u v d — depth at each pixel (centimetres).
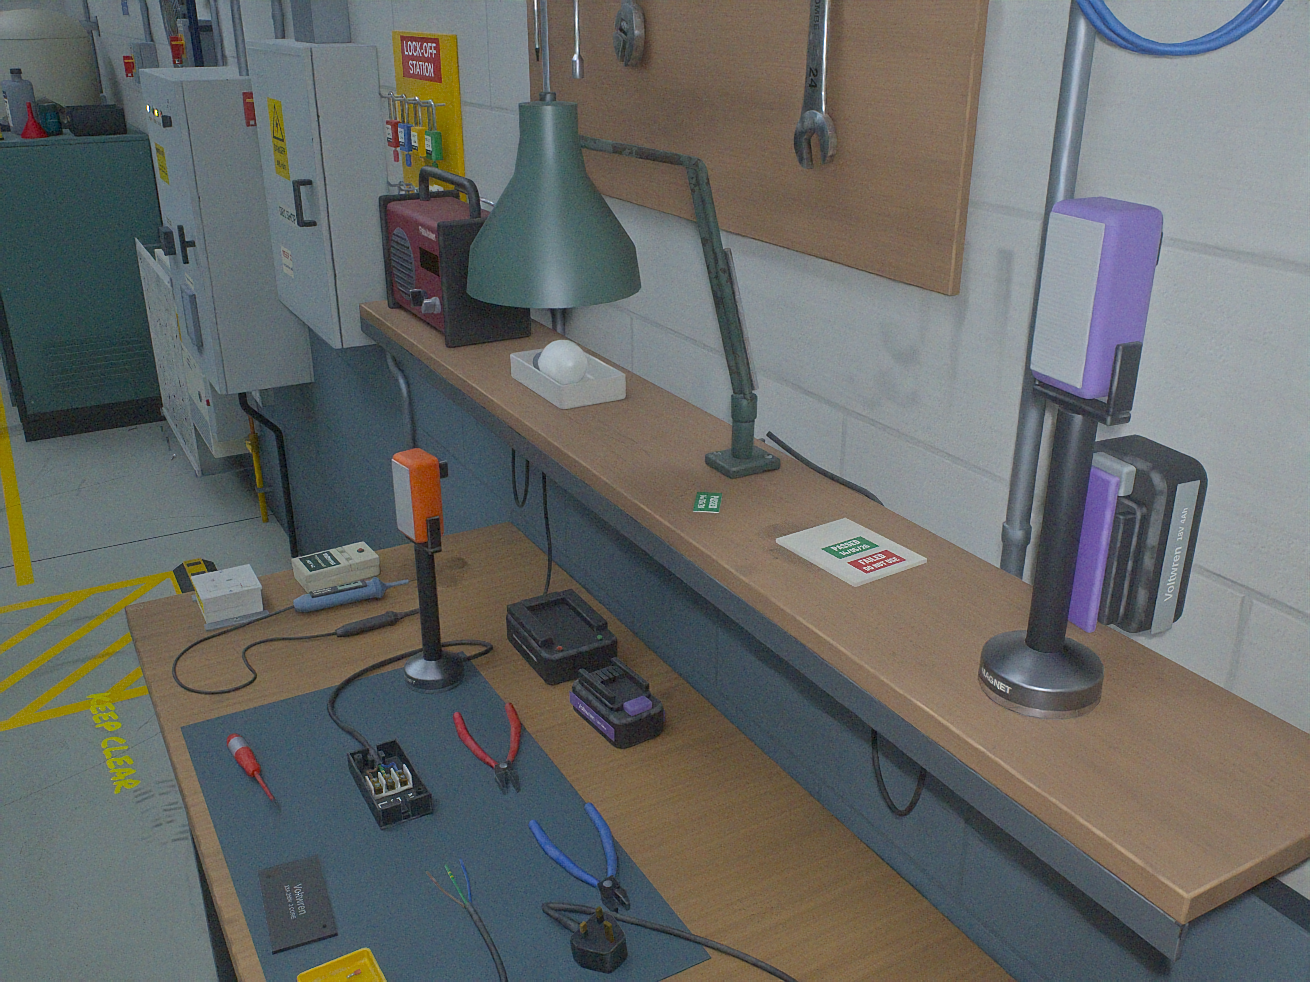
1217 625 84.6
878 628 87.4
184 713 151.8
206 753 143.4
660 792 136.6
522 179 94.9
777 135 116.0
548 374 137.1
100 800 274.9
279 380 320.9
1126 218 65.0
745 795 136.1
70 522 420.7
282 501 405.6
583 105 150.6
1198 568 85.0
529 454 130.7
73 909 242.0
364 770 139.6
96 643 341.8
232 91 290.9
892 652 84.2
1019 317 95.4
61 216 474.6
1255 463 79.5
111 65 593.4
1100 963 101.4
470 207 154.8
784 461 118.9
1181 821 66.9
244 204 301.1
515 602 179.6
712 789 137.1
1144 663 82.8
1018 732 75.0
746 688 146.4
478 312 157.4
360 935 115.6
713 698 154.6
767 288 125.8
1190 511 74.1
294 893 120.4
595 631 161.9
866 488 117.4
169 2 395.9
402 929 116.3
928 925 117.0
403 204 168.7
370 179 232.1
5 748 294.0
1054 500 73.9
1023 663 77.4
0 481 456.5
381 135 230.2
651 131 137.0
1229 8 74.9
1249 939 87.3
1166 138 80.6
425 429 243.7
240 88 291.5
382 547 294.7
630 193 144.3
